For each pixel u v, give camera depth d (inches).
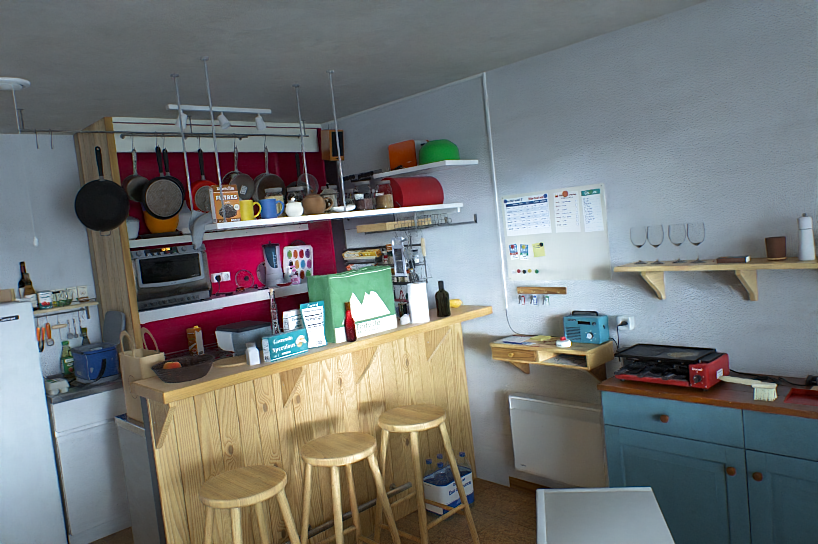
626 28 115.94
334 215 123.94
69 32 88.41
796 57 97.21
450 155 141.86
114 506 146.12
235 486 91.54
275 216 118.41
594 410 126.80
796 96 97.85
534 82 131.51
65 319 160.55
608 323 126.14
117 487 146.65
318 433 125.54
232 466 112.76
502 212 141.32
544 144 131.64
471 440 156.74
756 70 101.40
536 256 136.18
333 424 128.08
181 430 106.53
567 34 116.82
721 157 106.87
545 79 129.53
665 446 103.60
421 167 142.89
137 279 156.42
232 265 192.44
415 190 146.00
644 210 117.81
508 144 138.25
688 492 101.79
